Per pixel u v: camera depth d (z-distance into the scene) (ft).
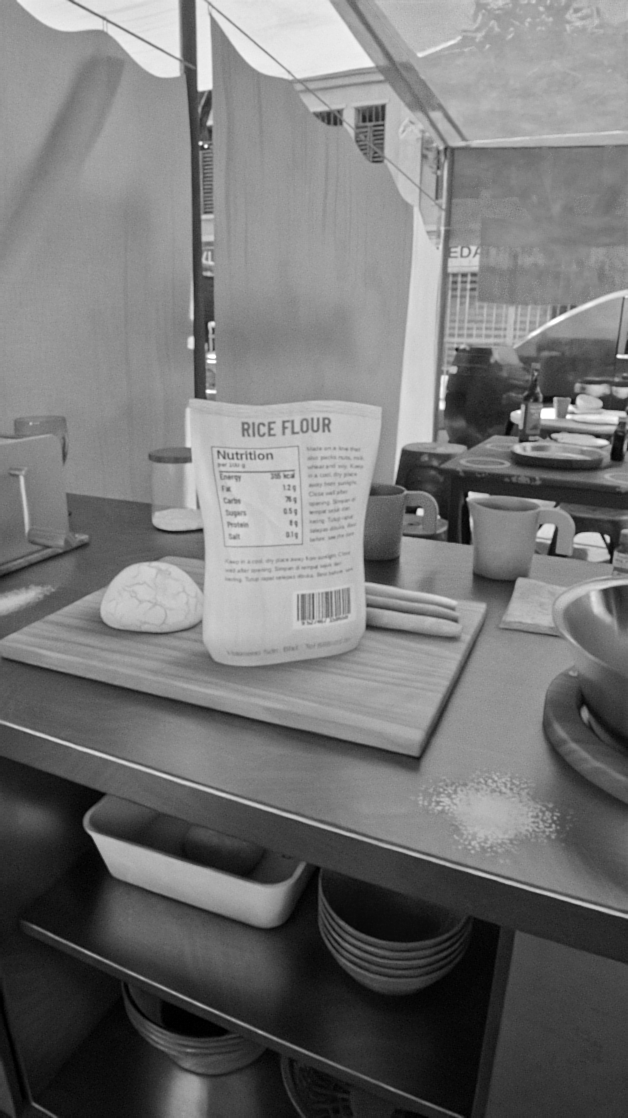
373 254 9.634
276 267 7.351
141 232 5.421
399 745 1.818
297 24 9.136
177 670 2.124
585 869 1.429
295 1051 2.282
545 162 11.504
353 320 9.239
